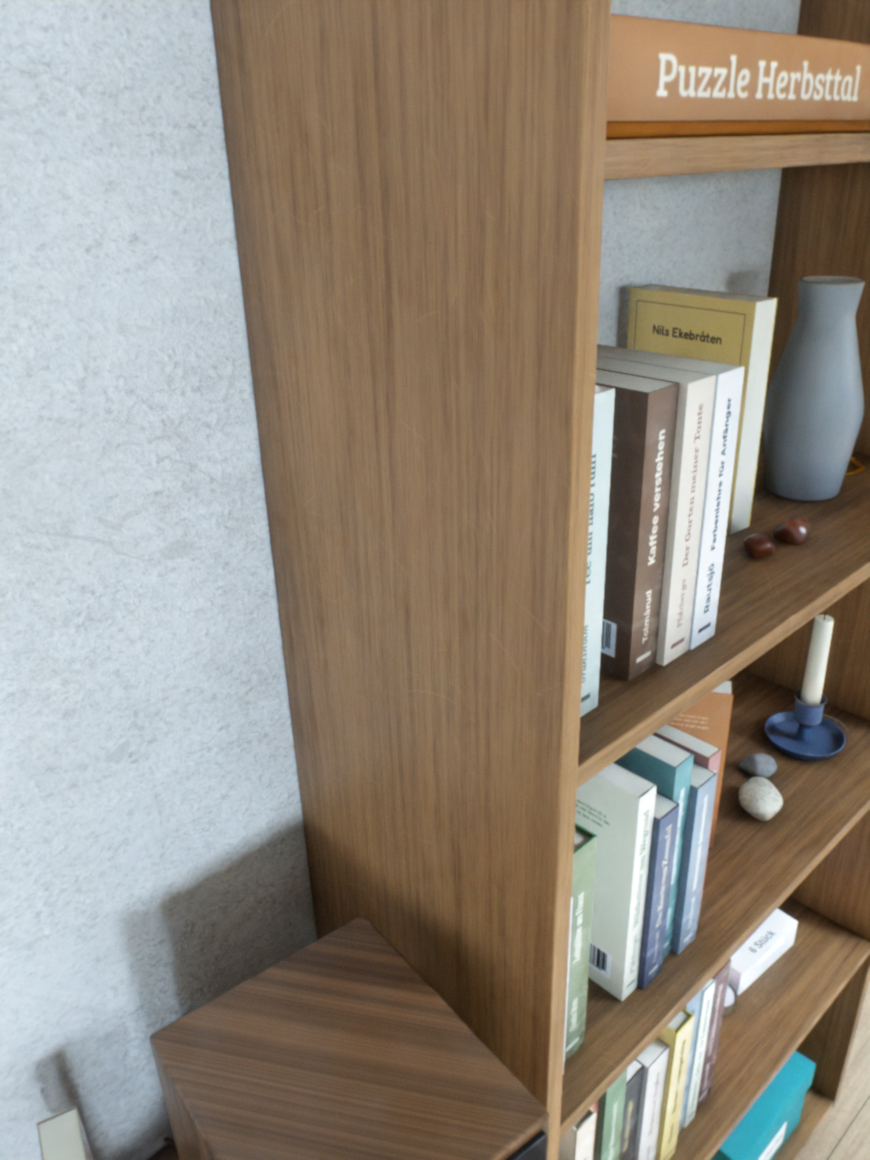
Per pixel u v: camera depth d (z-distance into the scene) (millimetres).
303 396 566
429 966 679
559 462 428
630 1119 850
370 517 554
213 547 626
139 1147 746
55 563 551
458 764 568
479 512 480
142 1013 706
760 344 739
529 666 489
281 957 798
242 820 719
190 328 566
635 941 726
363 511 558
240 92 518
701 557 597
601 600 535
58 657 570
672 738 753
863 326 953
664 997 746
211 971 744
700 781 717
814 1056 1320
